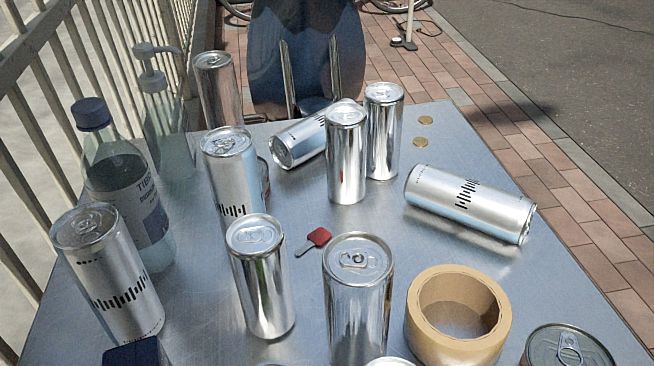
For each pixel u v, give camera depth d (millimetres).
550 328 428
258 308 428
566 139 2221
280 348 458
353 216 601
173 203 633
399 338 462
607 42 3070
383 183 651
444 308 488
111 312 420
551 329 427
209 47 2891
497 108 2465
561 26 3309
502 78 2726
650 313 1465
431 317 480
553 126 2312
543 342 418
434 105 814
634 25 3279
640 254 1654
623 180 1971
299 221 597
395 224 587
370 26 3441
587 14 3473
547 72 2766
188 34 2470
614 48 2994
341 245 368
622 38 3112
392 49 3101
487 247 552
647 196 1888
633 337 454
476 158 689
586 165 2060
